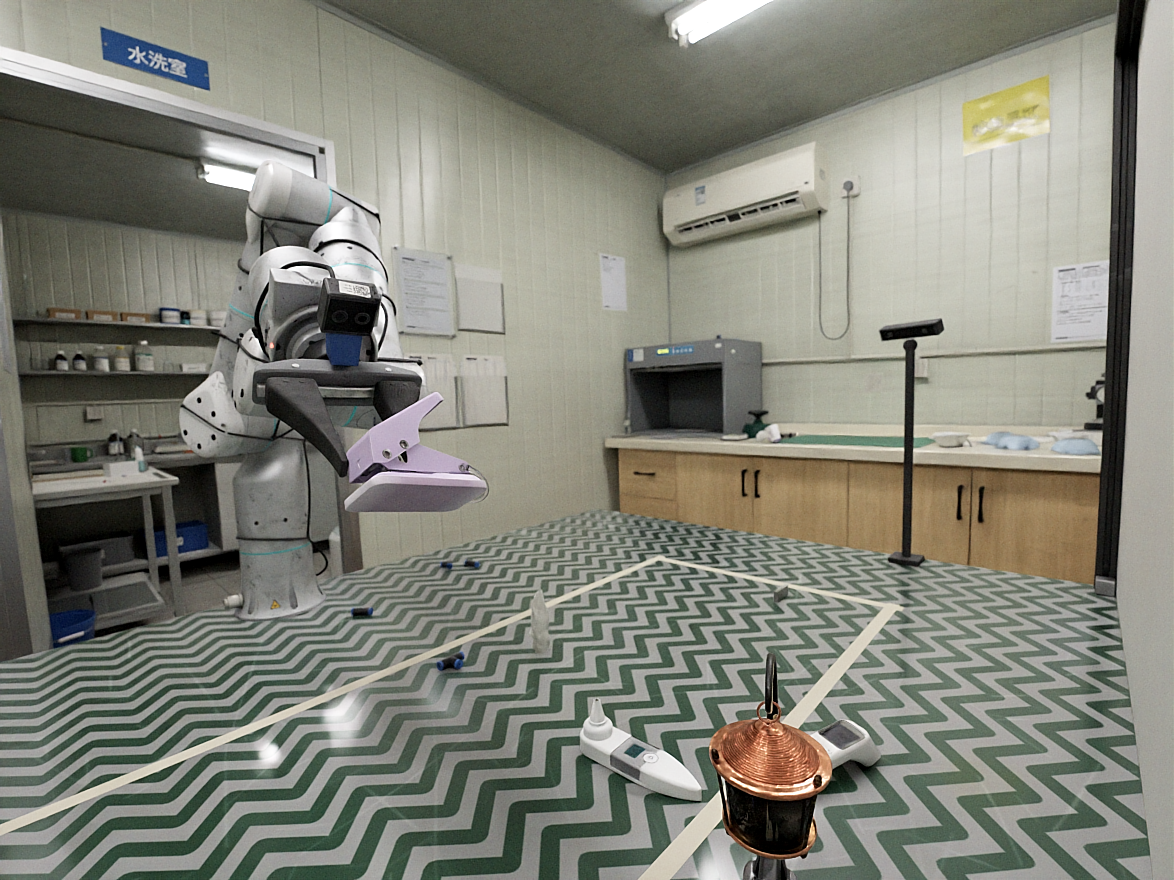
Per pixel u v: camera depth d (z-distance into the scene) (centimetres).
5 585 141.0
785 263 289.5
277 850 46.5
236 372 61.5
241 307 86.2
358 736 62.7
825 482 220.4
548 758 57.9
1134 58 88.0
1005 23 201.0
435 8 192.3
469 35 207.0
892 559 117.8
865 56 221.7
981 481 183.5
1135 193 88.7
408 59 211.1
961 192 232.8
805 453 222.5
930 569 112.7
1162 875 36.8
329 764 57.8
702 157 313.6
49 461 332.1
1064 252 211.2
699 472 261.6
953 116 232.1
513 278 253.1
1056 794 49.4
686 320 335.3
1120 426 93.7
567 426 282.2
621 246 308.0
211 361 410.6
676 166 325.2
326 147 190.0
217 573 372.4
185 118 160.2
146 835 48.2
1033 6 191.7
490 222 242.5
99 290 361.4
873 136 254.5
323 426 40.6
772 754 34.0
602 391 300.9
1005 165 221.4
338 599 107.6
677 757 57.3
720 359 268.2
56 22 138.6
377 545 209.9
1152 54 66.8
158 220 364.2
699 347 275.8
